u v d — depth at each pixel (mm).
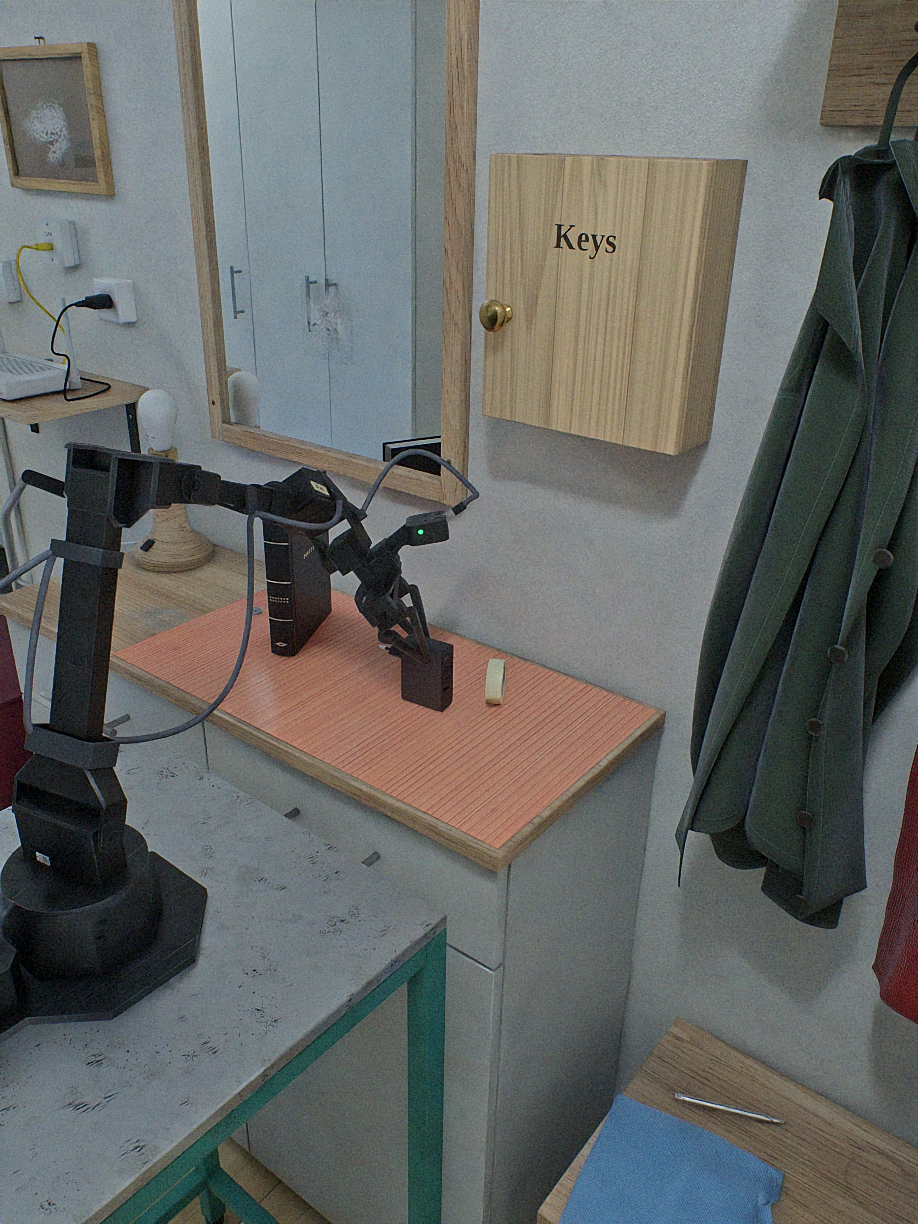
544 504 1253
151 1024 817
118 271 1628
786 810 973
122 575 1560
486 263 1084
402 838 1073
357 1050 1282
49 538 2069
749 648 939
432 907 947
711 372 1035
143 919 869
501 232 1059
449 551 1381
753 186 969
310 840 1033
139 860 877
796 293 978
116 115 1504
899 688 1029
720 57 948
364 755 1120
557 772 1097
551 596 1295
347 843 1140
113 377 1736
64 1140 722
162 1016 825
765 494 898
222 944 899
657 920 1371
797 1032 1285
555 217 1014
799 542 886
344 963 881
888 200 798
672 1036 1354
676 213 936
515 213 1041
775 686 978
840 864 1010
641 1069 1305
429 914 938
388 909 943
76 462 807
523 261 1054
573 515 1231
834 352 835
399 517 1419
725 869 1269
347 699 1230
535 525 1273
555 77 1056
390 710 1208
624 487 1172
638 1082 1287
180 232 1503
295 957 886
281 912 937
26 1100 751
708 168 905
